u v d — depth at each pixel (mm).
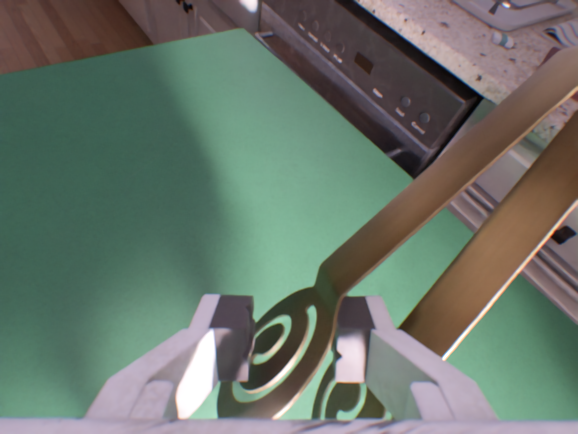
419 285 439
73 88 519
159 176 456
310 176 512
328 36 718
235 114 559
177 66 602
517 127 86
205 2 1103
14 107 474
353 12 662
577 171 94
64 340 323
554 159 103
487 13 608
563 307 572
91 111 499
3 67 1576
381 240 91
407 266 452
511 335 423
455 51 529
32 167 425
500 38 567
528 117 86
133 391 63
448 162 97
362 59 675
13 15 1813
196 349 78
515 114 91
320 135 572
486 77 505
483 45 563
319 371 353
